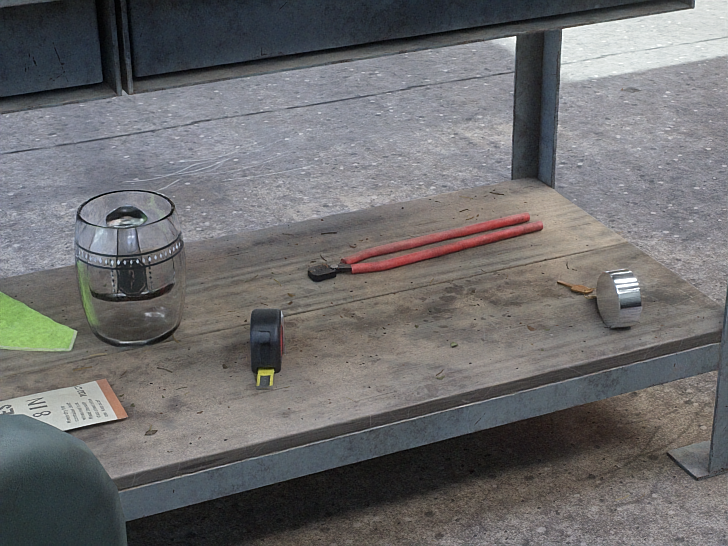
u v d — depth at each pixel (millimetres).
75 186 2934
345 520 1958
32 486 584
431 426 1811
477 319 1973
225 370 1862
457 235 2186
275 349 1837
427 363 1873
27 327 1950
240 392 1815
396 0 1690
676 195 2870
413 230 2218
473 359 1881
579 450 2098
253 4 1622
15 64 1543
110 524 630
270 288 2057
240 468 1721
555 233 2205
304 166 3013
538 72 2325
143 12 1576
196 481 1704
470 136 3149
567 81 3444
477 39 1735
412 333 1941
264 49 1648
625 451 2095
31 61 1548
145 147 3111
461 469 2059
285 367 1867
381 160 3038
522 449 2101
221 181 2950
